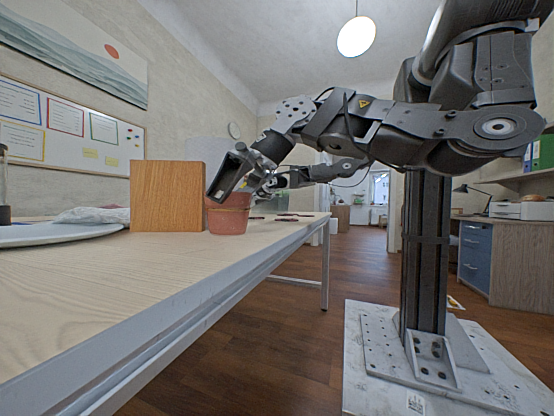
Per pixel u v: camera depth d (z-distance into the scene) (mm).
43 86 1045
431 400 300
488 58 198
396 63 2349
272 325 1056
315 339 949
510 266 1248
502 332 1015
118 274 125
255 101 3226
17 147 959
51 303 89
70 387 62
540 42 1645
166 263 149
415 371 330
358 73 2533
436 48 244
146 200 307
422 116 197
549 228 1180
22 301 90
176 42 1823
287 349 882
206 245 215
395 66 2400
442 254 359
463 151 188
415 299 384
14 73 954
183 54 1902
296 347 895
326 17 1781
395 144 214
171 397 659
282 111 265
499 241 1264
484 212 2065
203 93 2173
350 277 1769
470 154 186
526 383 331
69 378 61
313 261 2259
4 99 920
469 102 212
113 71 1325
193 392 677
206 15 1772
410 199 381
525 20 205
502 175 2012
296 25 1863
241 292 184
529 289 1219
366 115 231
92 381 76
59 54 1079
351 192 6266
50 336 67
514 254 1240
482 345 409
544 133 1369
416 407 289
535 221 1222
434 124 191
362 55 2228
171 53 1776
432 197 363
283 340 940
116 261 153
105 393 82
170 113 1783
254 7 1696
